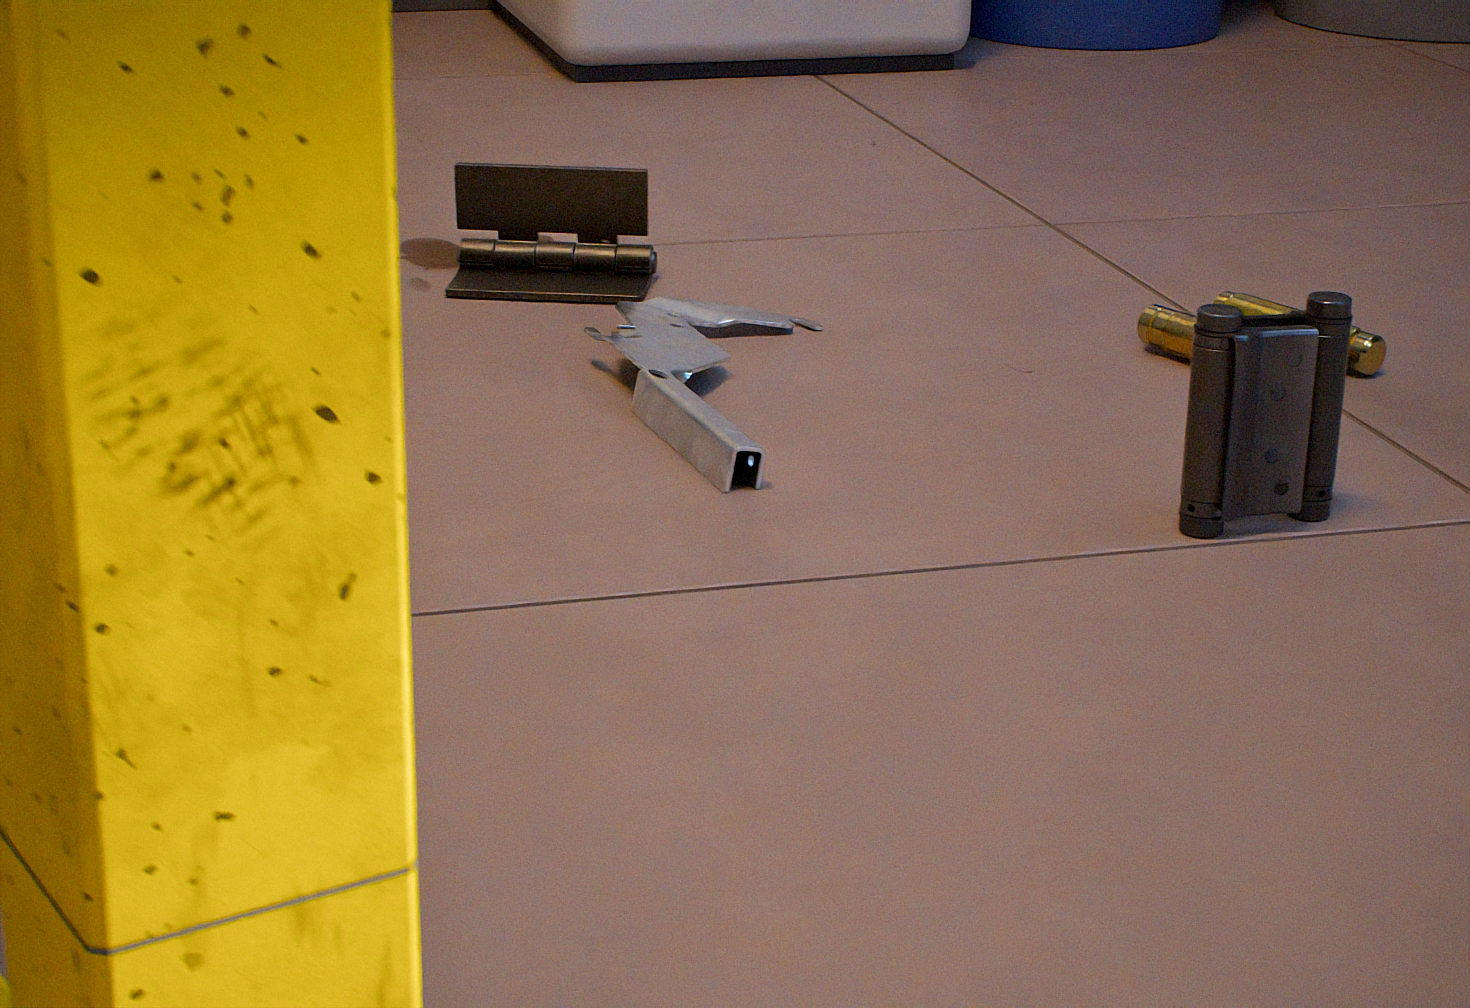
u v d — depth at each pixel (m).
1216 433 0.992
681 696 0.861
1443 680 0.886
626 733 0.834
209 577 0.239
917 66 1.903
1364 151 1.677
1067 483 1.066
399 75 1.853
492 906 0.726
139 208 0.224
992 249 1.422
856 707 0.856
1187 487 1.004
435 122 1.706
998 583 0.961
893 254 1.408
